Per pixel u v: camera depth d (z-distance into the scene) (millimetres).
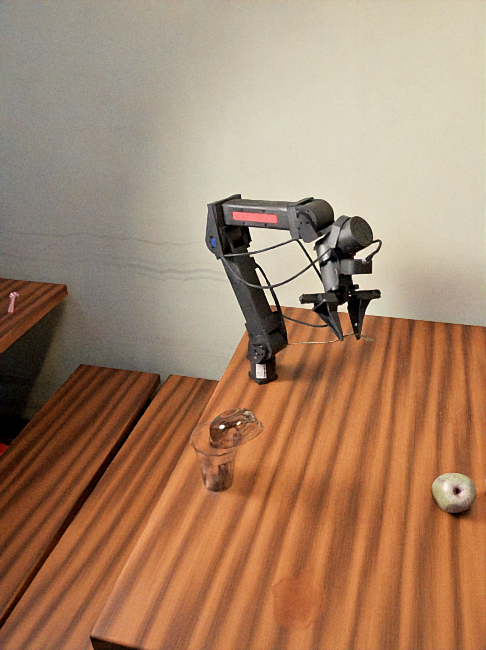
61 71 1627
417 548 987
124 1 1495
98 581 1285
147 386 1931
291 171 1599
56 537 1409
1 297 1863
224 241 1298
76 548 1364
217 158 1635
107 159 1720
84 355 2109
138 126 1648
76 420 1783
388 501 1082
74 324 2052
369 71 1430
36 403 2293
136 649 847
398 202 1566
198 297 1869
